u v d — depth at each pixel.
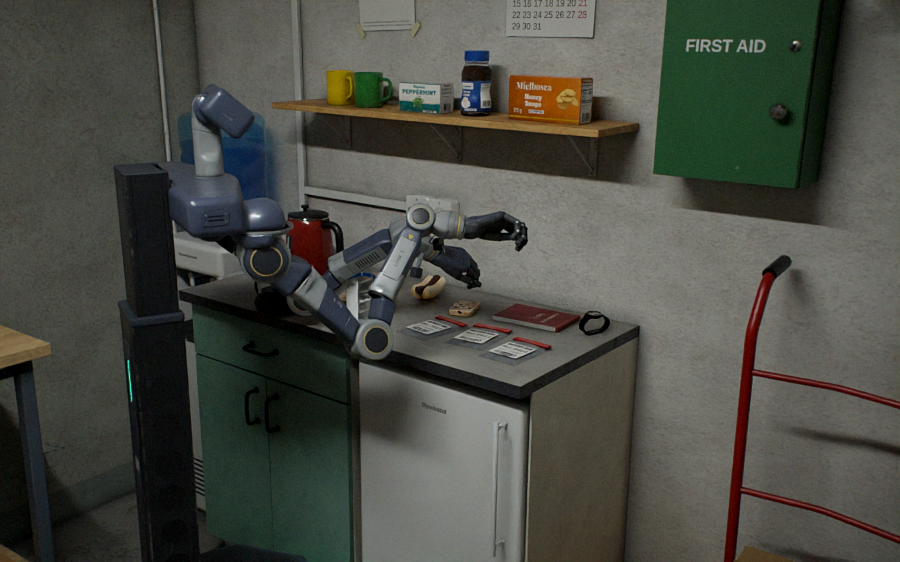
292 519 2.689
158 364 2.064
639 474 2.542
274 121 3.123
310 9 2.908
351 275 2.358
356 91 2.662
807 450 2.237
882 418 2.114
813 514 2.265
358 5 2.784
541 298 2.610
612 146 2.370
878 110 1.978
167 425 2.110
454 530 2.289
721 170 2.062
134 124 3.145
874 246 2.042
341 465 2.502
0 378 2.306
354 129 2.907
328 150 2.997
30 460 2.404
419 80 2.705
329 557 2.622
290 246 2.701
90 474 3.271
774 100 1.961
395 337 2.331
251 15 3.076
